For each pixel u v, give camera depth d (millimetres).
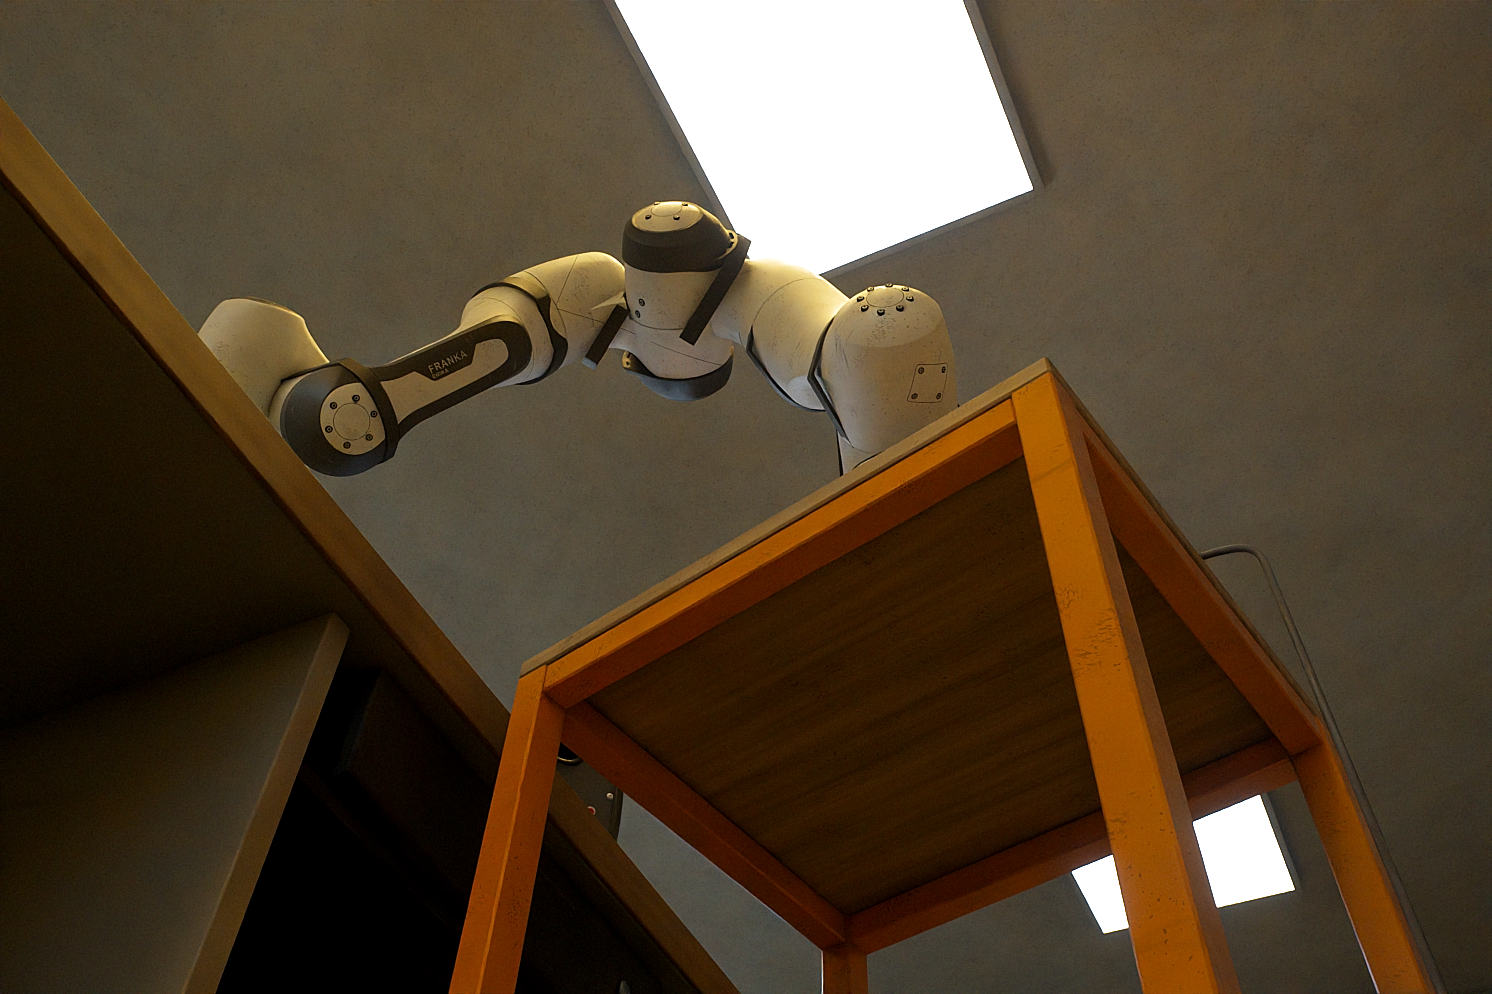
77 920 735
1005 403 784
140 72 2560
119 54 2540
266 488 804
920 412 1158
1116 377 2893
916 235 2662
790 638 912
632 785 971
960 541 855
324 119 2604
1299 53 2456
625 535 3213
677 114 2527
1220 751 964
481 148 2628
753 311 1348
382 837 856
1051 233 2693
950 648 912
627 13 2415
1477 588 3215
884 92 2486
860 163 2573
